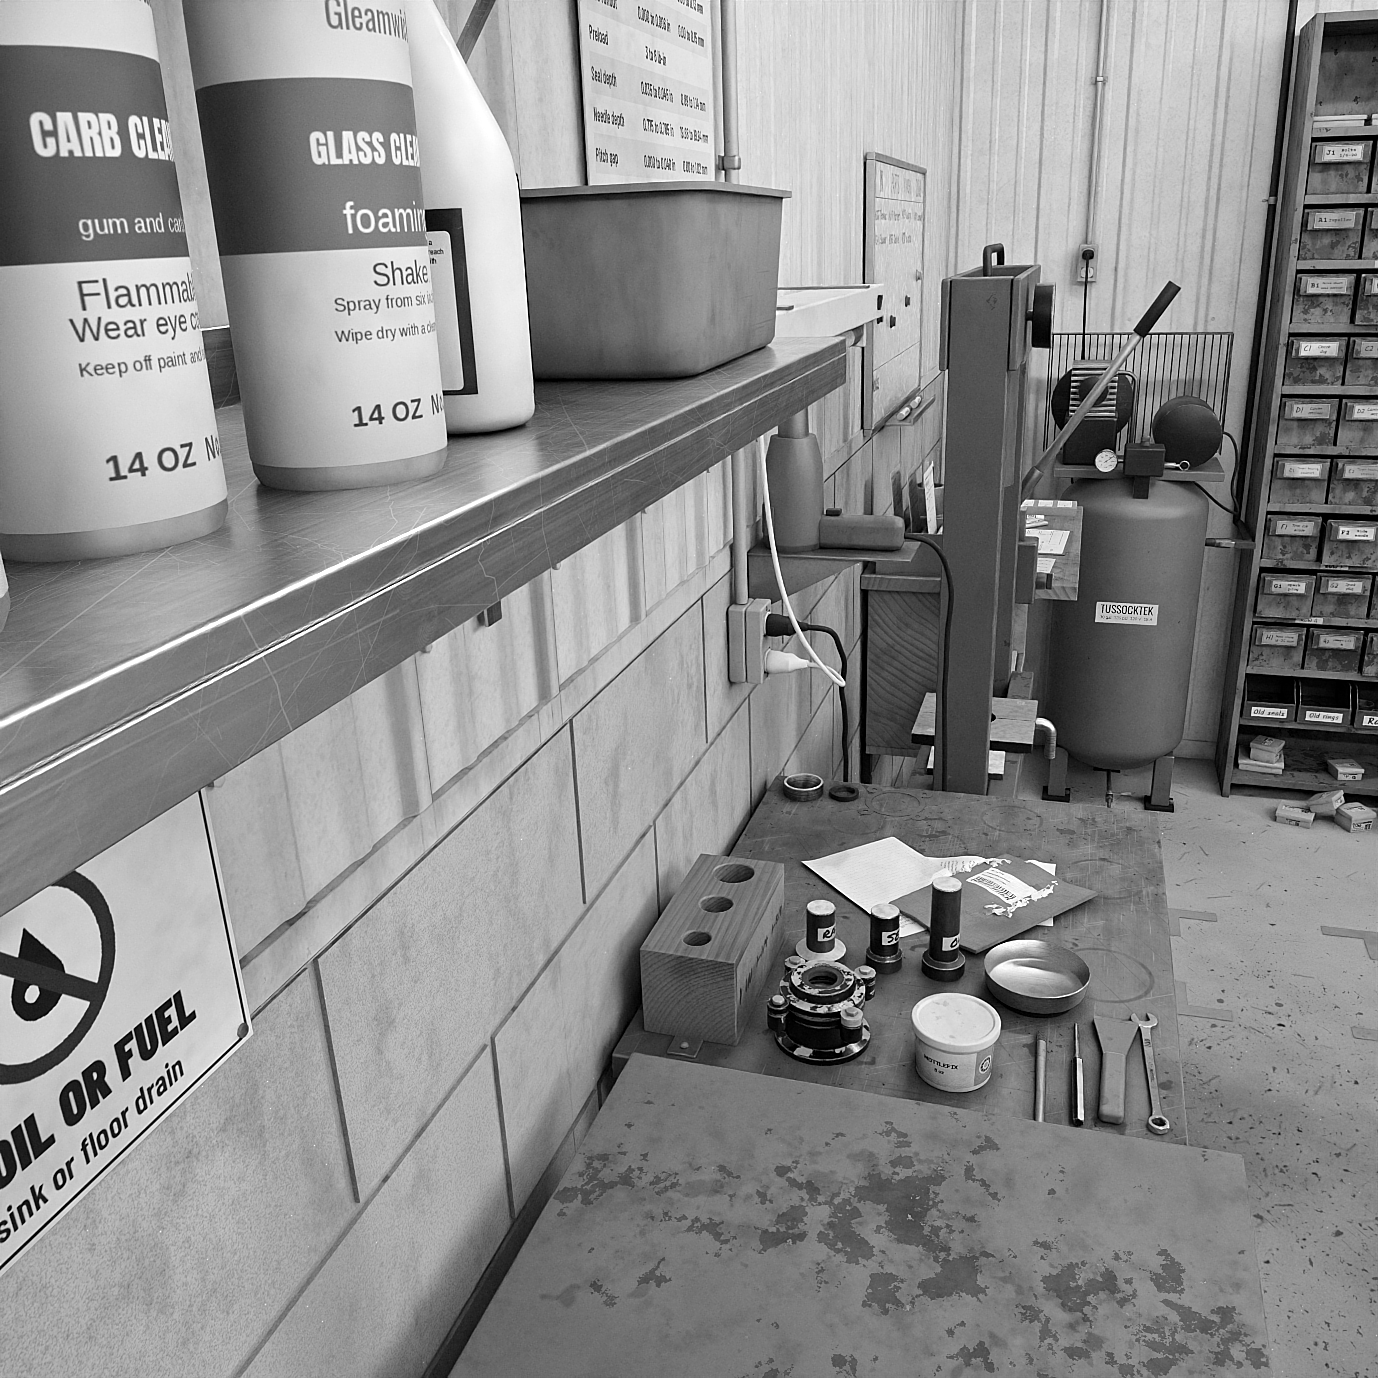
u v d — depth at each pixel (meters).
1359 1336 1.839
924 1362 0.804
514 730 0.990
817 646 2.150
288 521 0.349
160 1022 0.608
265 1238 0.713
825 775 2.319
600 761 1.180
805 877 1.550
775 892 1.348
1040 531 2.809
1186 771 3.787
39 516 0.306
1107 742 3.440
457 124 0.453
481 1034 0.972
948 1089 1.151
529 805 1.028
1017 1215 0.923
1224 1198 0.929
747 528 1.638
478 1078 0.973
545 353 0.668
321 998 0.755
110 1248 0.590
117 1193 0.592
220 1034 0.654
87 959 0.558
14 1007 0.519
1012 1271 0.873
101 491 0.308
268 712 0.277
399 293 0.381
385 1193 0.844
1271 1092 2.377
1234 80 3.216
